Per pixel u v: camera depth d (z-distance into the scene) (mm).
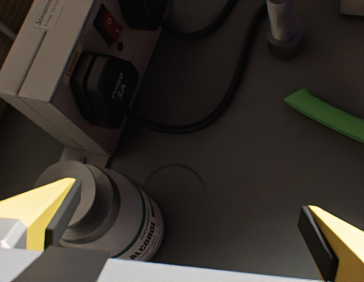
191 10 452
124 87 353
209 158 391
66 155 422
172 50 440
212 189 381
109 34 355
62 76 322
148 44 427
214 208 375
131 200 318
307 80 395
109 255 76
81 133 365
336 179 359
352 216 347
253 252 355
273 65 408
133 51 405
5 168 438
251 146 386
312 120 381
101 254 76
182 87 423
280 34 383
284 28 375
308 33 411
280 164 374
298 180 366
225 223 368
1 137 452
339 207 351
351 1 385
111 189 300
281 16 362
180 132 401
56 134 393
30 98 320
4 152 445
